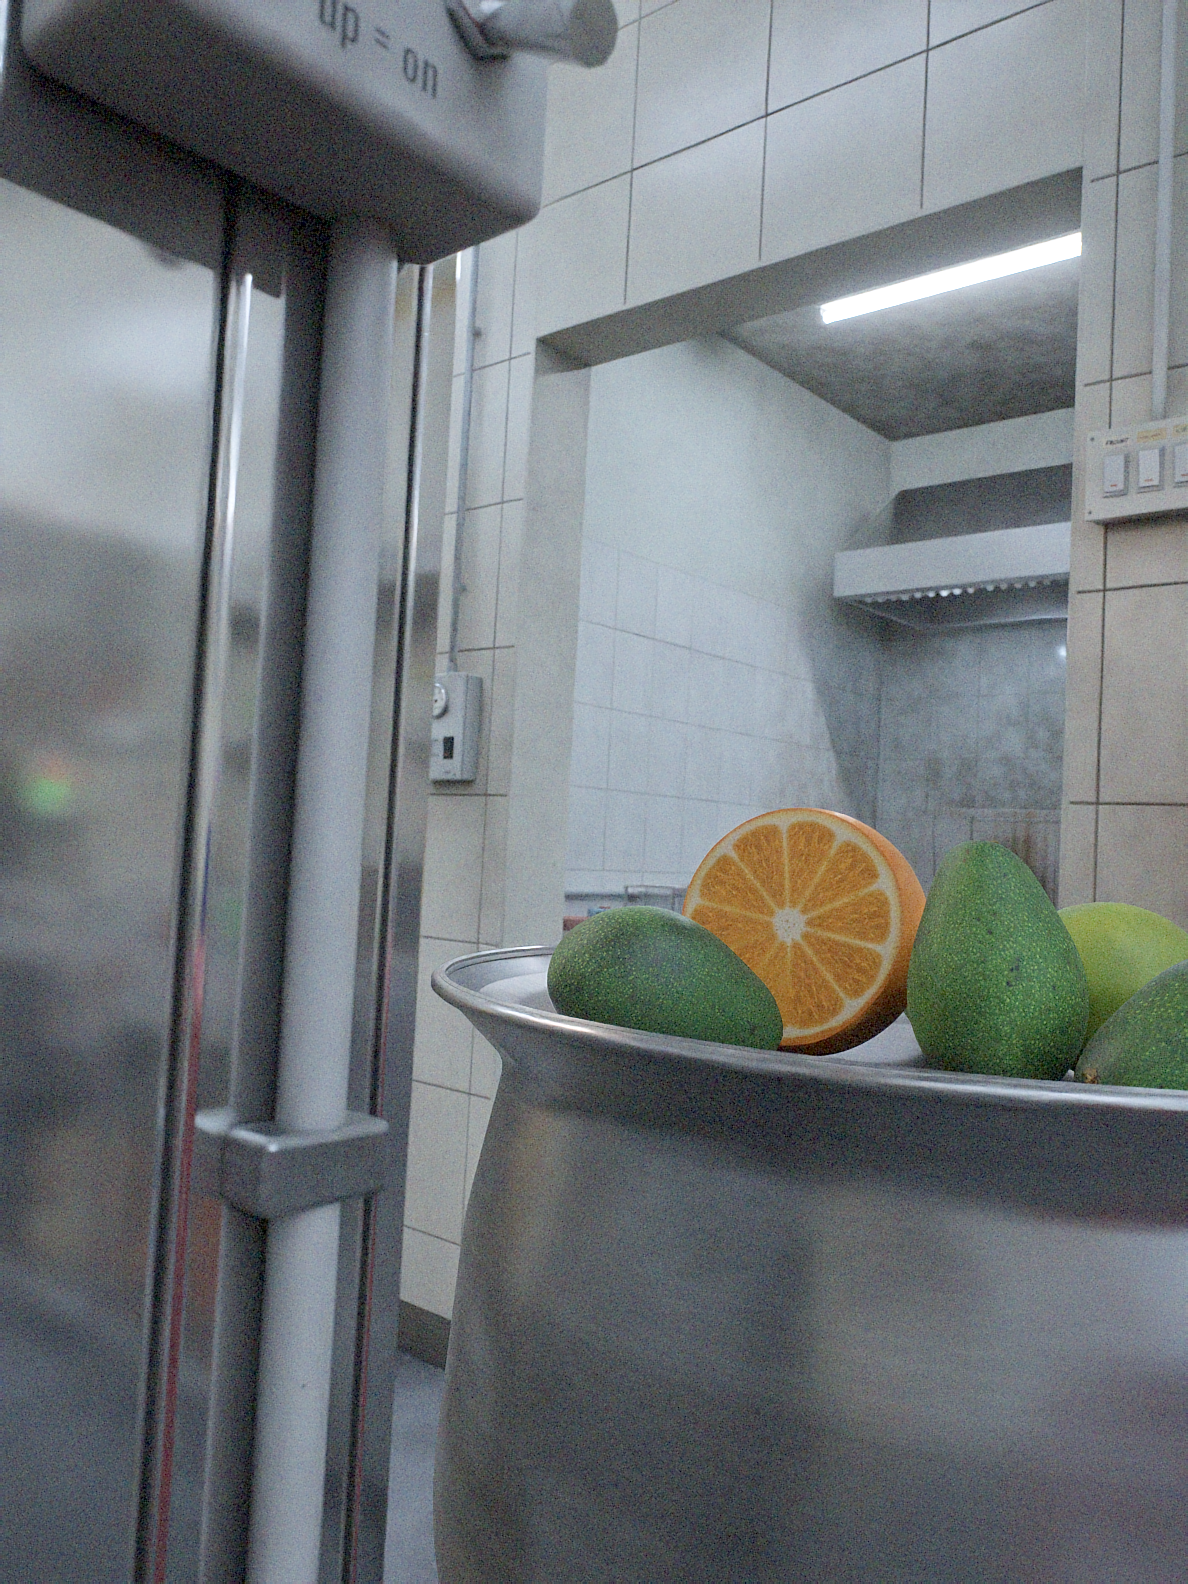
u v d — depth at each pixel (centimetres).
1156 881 167.1
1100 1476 27.5
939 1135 28.5
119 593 17.5
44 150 16.7
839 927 47.1
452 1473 39.4
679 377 406.1
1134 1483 27.4
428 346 21.9
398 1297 21.6
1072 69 182.4
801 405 465.1
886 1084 27.6
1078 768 174.8
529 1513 34.6
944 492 462.3
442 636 263.4
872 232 202.6
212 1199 18.8
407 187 18.7
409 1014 21.7
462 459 258.8
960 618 493.6
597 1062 33.2
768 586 448.7
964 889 40.4
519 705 248.8
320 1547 20.4
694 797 414.7
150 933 17.9
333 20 16.3
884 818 511.3
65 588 16.9
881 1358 29.2
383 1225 21.3
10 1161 16.4
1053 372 440.0
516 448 252.7
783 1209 31.1
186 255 18.3
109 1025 17.5
